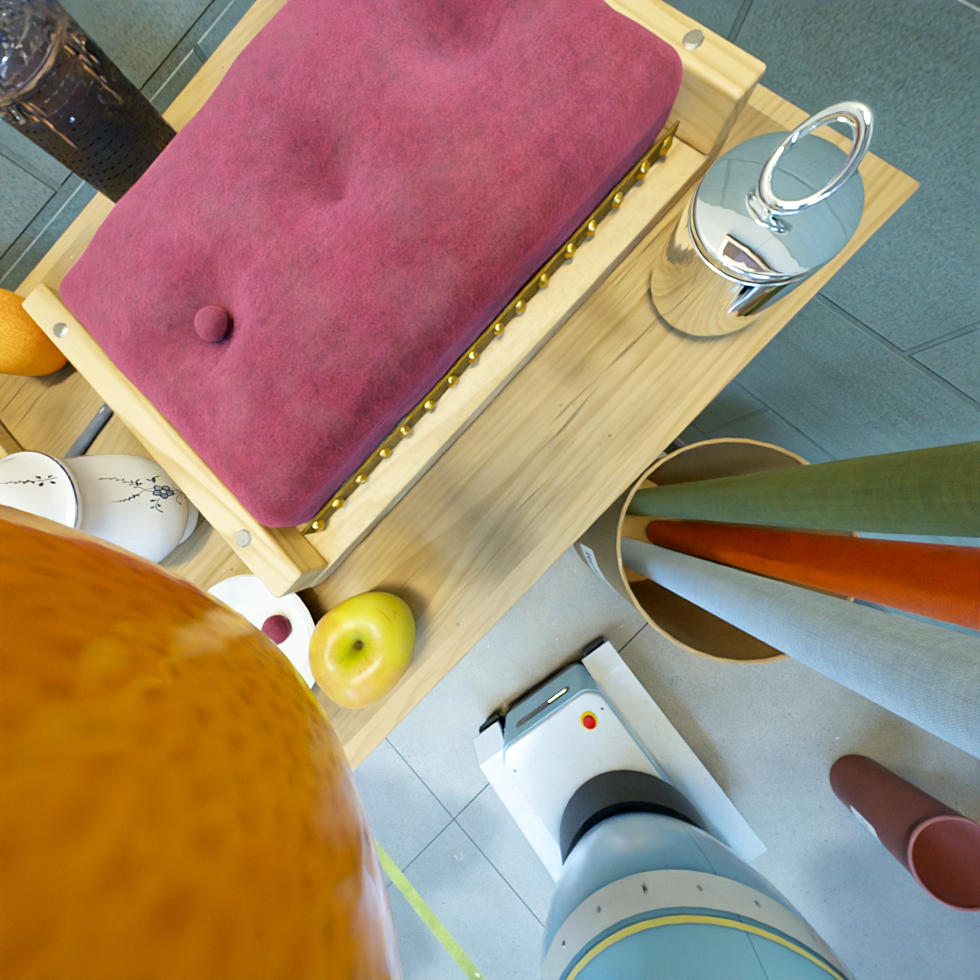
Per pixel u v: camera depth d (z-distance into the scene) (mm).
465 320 187
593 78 176
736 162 165
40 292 237
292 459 186
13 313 249
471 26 198
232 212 192
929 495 220
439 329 183
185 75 301
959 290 312
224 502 207
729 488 427
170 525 227
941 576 289
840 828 862
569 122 175
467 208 178
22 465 181
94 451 282
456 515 238
